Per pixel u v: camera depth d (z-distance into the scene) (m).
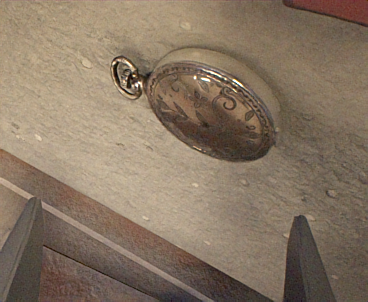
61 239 0.363
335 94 0.194
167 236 0.332
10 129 0.324
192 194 0.286
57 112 0.288
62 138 0.305
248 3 0.183
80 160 0.313
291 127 0.217
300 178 0.237
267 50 0.194
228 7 0.188
